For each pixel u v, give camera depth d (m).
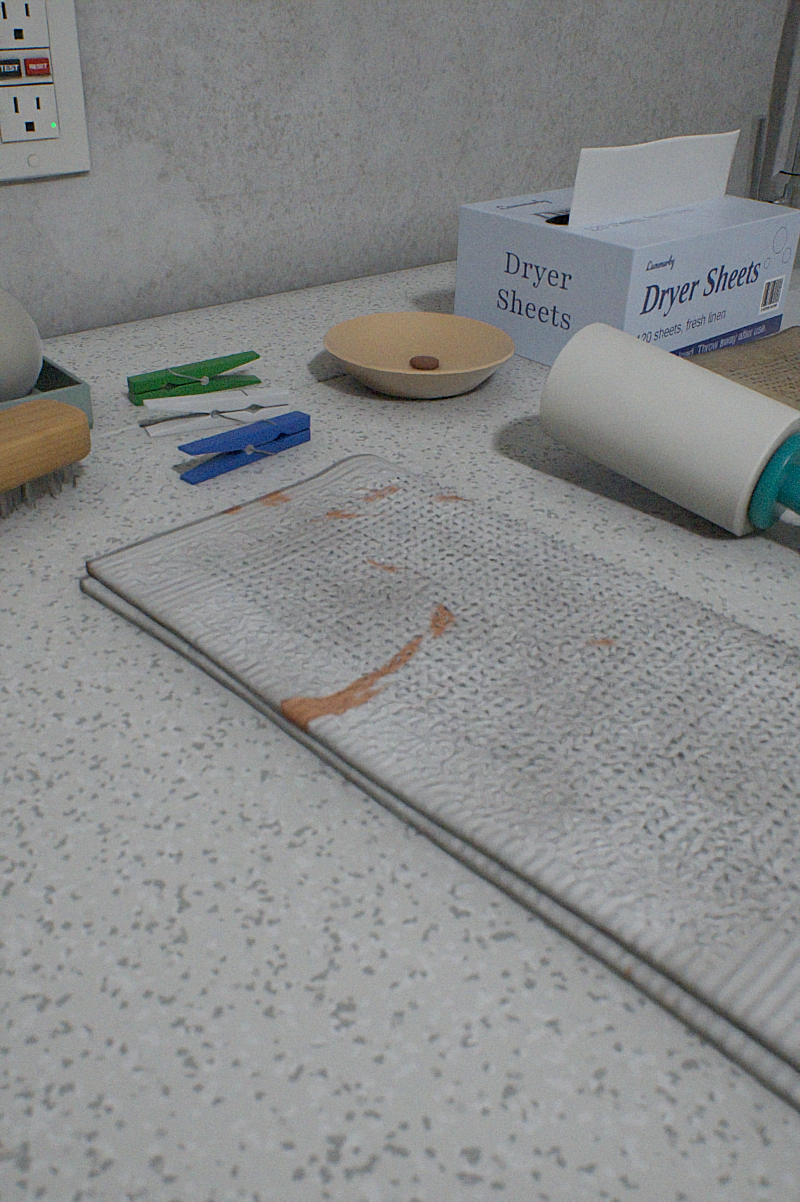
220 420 0.532
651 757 0.310
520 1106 0.226
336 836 0.294
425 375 0.545
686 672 0.347
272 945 0.261
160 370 0.561
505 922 0.269
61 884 0.275
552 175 0.865
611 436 0.453
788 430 0.424
